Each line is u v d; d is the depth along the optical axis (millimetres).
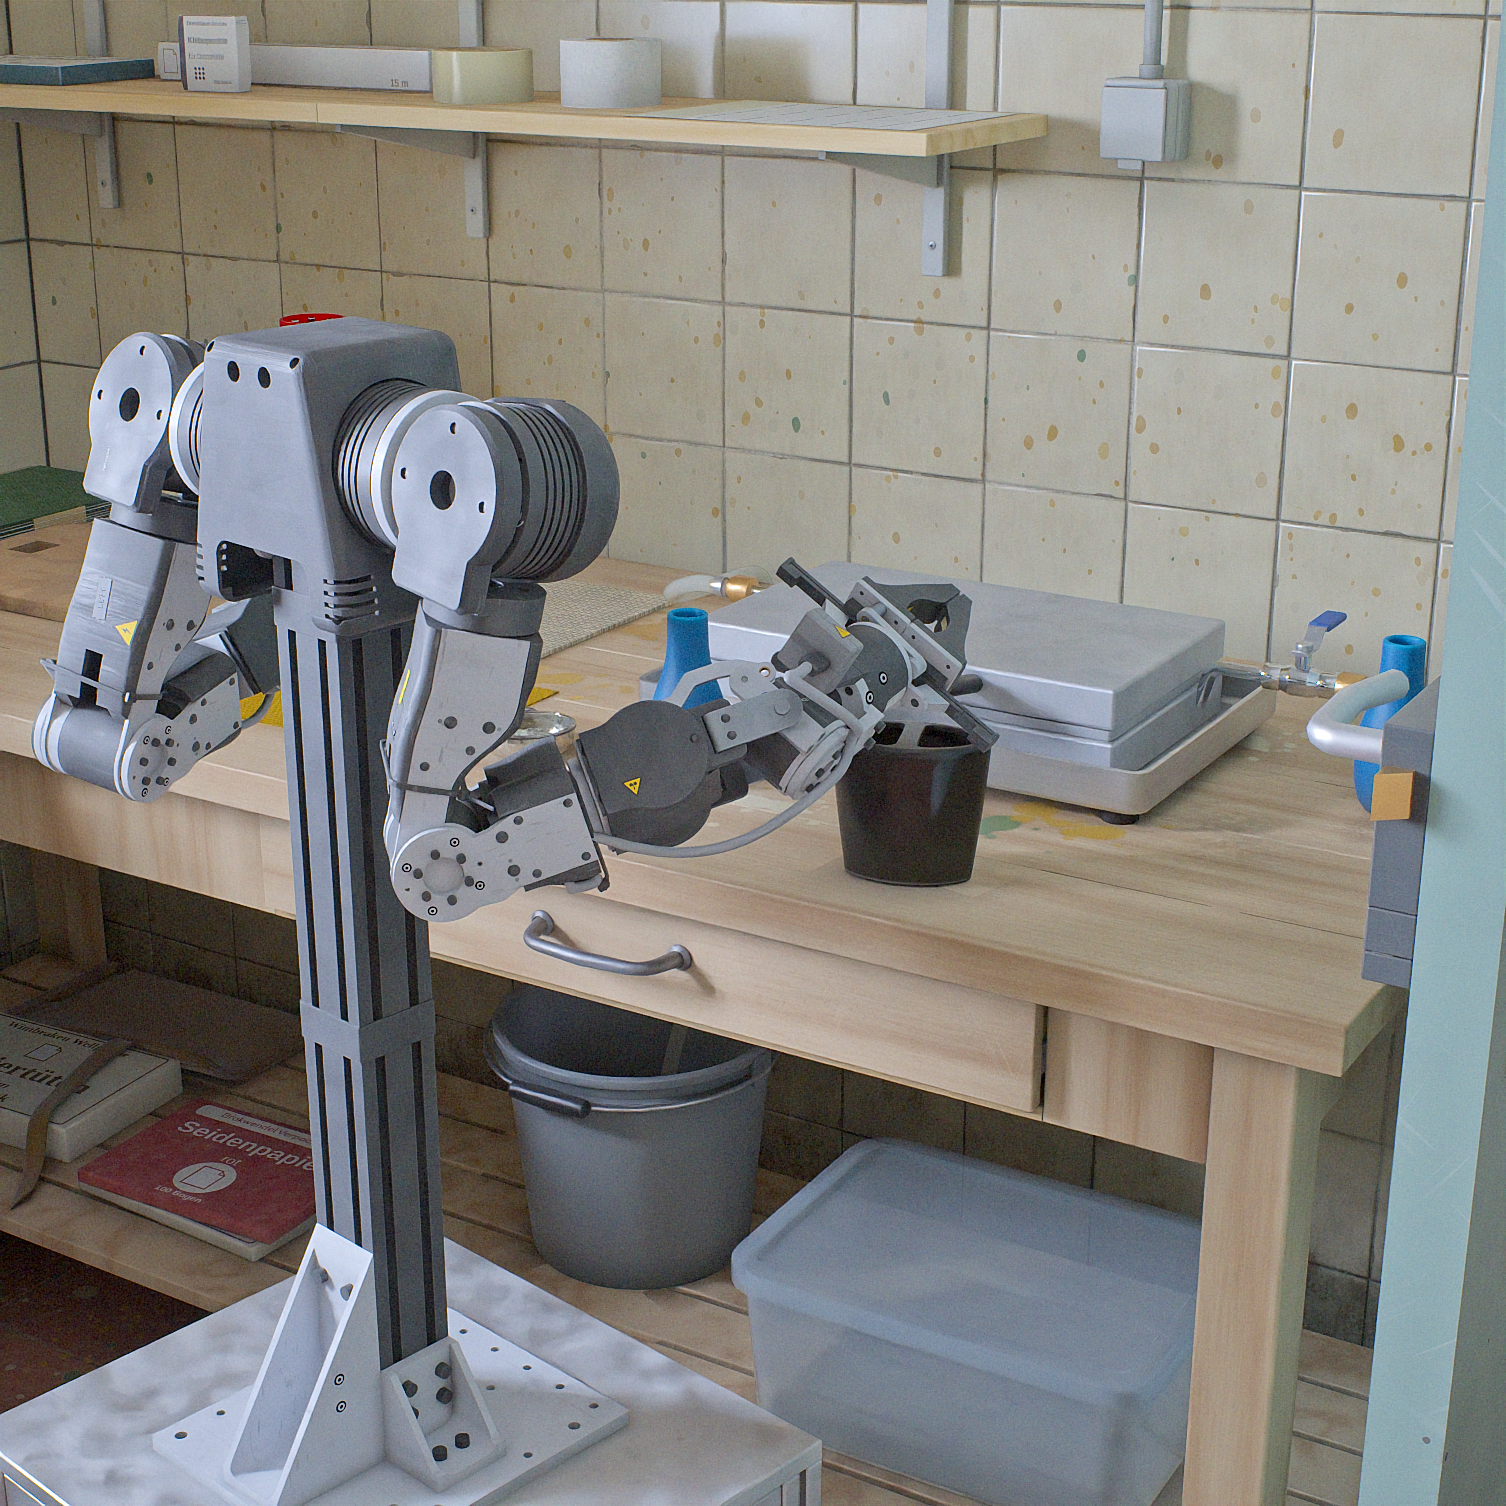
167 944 3279
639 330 2602
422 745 1383
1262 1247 1646
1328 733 1257
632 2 2493
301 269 2825
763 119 2199
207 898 3212
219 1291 2374
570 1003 2512
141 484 1527
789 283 2490
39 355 3099
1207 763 1937
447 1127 2696
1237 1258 1659
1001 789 1890
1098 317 2322
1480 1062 1206
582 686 2191
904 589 1564
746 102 2381
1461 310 2142
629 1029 2542
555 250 2630
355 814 1513
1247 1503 1711
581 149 2576
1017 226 2340
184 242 2909
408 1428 1632
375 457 1377
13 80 2686
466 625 1365
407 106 2358
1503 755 1156
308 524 1412
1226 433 2287
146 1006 2963
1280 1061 1555
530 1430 1694
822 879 1758
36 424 3111
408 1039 1587
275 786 1964
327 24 2706
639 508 2668
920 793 1711
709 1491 1644
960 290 2391
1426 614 2234
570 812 1406
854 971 1767
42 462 3131
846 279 2454
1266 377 2252
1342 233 2176
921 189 2382
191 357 1535
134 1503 1630
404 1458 1644
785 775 1434
